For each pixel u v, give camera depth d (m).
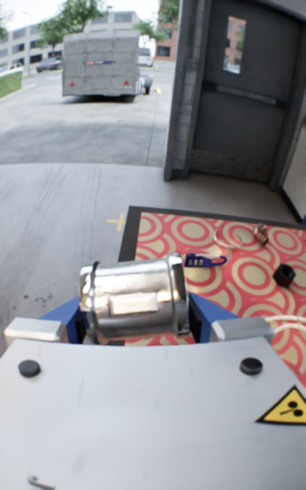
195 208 2.199
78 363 0.057
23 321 0.079
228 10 1.370
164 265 0.112
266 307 0.406
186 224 0.552
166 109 4.836
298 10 1.065
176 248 0.496
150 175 2.568
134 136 3.409
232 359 0.059
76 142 3.174
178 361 0.060
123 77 4.533
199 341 0.104
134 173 2.577
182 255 0.483
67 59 4.145
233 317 0.095
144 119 4.115
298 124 2.001
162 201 2.236
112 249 1.769
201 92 2.057
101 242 1.810
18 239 1.766
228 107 2.137
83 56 4.126
